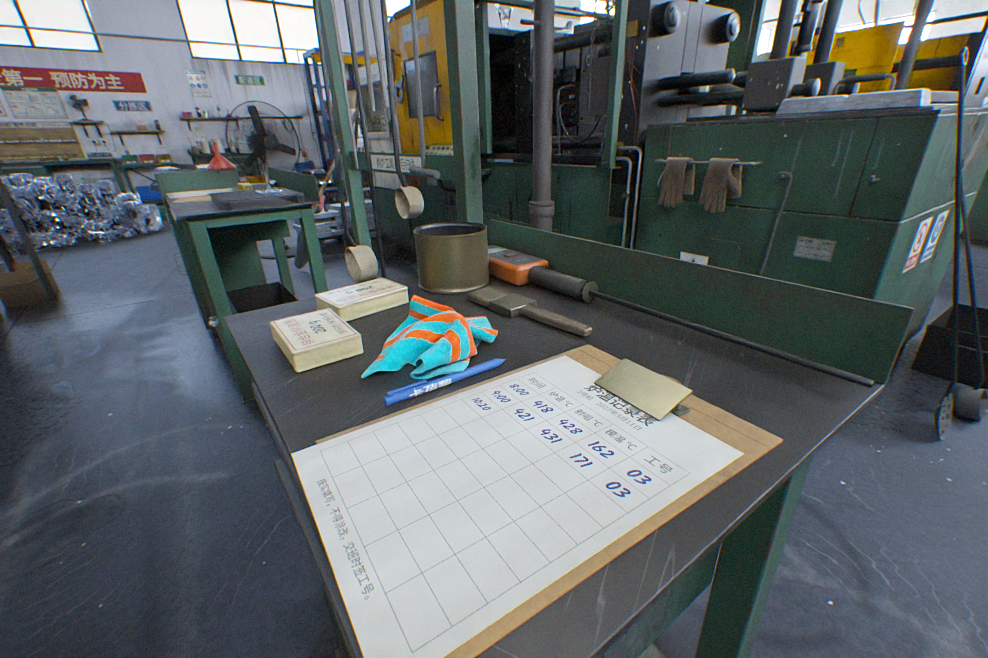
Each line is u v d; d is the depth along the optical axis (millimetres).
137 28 7430
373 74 3668
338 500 319
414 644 228
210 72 8130
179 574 1187
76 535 1320
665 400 407
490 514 303
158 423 1825
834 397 425
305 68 8923
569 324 573
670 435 374
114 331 2735
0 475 1573
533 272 741
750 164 1645
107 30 7244
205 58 8124
